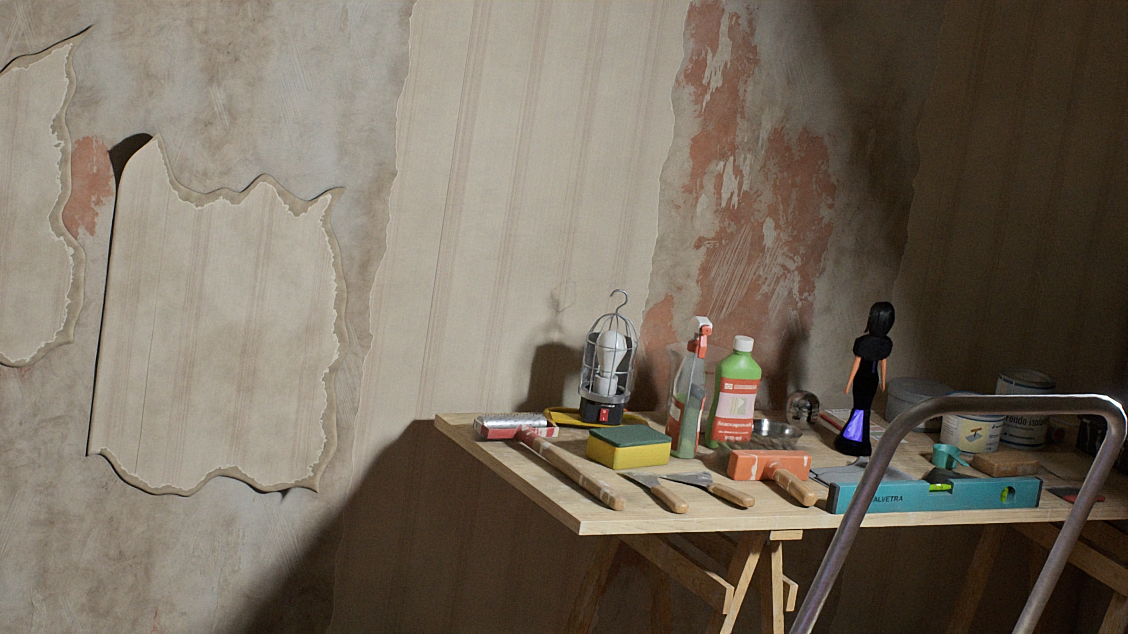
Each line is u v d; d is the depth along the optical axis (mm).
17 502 5732
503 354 6094
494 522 6195
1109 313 6725
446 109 5887
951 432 6252
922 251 6461
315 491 5931
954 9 6325
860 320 6443
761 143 6214
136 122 5621
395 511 6089
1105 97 6555
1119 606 6238
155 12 5577
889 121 6333
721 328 6298
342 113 5795
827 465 6056
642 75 6051
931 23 6310
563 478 5748
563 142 6017
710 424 6039
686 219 6189
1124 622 6236
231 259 5779
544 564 6275
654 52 6048
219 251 5763
